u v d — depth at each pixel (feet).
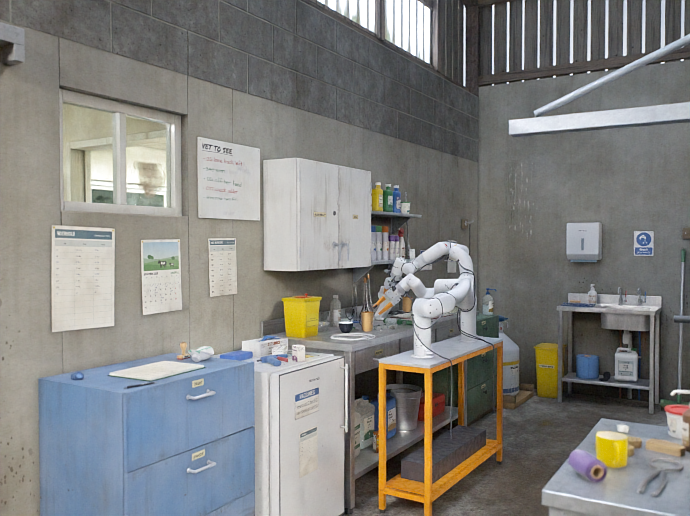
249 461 9.372
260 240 12.115
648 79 19.105
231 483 9.050
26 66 8.149
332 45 14.105
